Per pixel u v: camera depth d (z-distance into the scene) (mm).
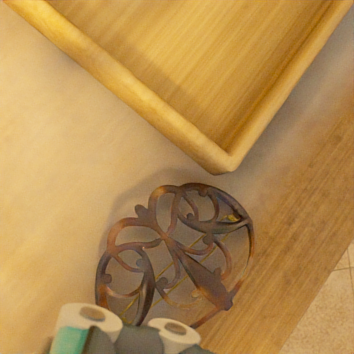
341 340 1252
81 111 223
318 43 234
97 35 222
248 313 235
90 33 221
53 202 216
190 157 233
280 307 240
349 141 259
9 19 218
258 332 236
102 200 222
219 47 238
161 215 228
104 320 74
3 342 205
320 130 255
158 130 229
